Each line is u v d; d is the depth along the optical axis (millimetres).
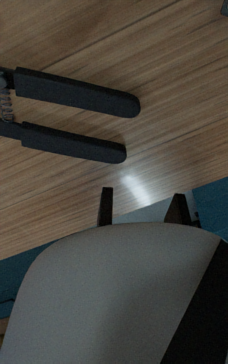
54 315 53
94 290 56
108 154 174
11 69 129
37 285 61
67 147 164
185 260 65
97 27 124
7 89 134
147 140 181
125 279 58
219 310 52
